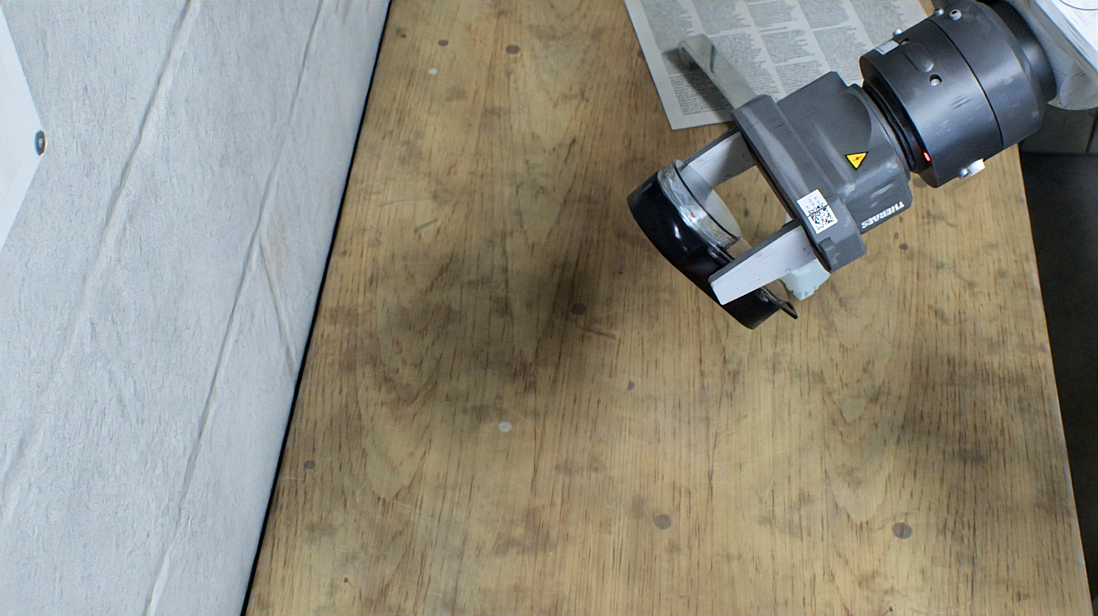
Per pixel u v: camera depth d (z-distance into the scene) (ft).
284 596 3.512
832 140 3.015
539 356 3.945
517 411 3.833
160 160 2.874
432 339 3.993
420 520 3.634
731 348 3.942
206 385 3.201
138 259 2.768
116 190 2.663
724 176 3.209
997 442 3.726
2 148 2.164
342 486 3.704
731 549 3.555
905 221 4.212
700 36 4.602
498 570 3.539
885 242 4.164
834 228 2.945
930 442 3.732
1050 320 7.655
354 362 3.952
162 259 2.893
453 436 3.790
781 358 3.916
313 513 3.656
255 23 3.465
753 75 4.614
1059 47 2.933
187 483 3.102
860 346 3.933
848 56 4.657
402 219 4.278
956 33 2.959
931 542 3.550
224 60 3.239
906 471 3.680
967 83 2.931
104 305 2.621
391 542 3.597
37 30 2.321
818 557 3.534
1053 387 3.832
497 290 4.096
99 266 2.596
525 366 3.925
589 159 4.410
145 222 2.801
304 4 3.905
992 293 4.034
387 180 4.381
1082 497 6.976
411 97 4.607
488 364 3.933
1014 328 3.955
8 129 2.181
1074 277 7.833
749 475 3.687
